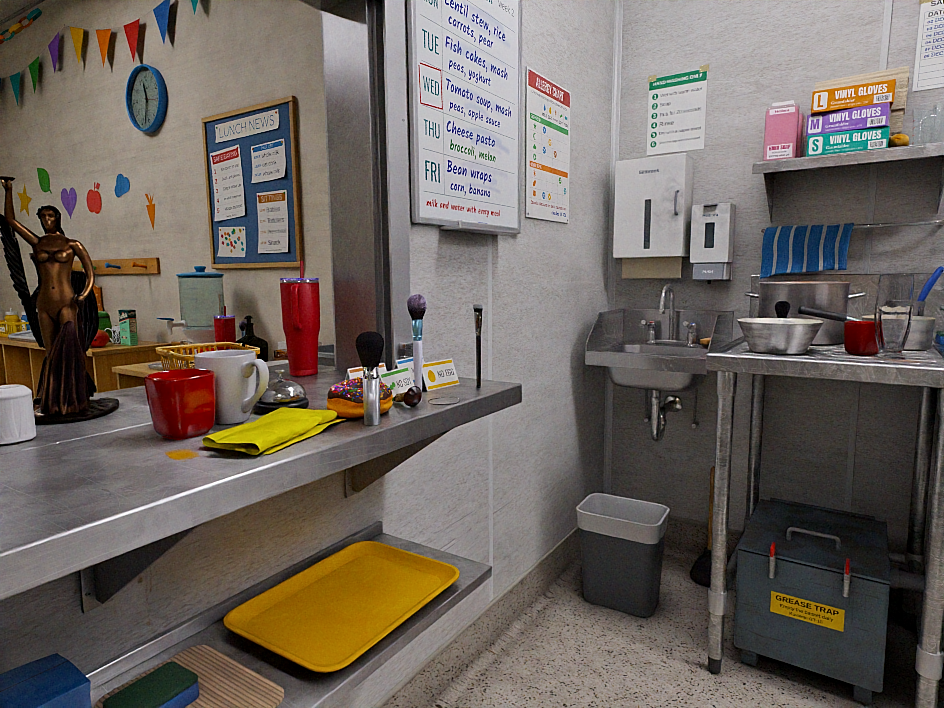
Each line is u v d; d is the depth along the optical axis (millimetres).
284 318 1273
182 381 774
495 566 1797
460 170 1493
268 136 2441
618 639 1858
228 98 2572
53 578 508
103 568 820
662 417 2209
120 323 2931
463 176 1505
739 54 2092
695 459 2329
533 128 1805
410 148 1340
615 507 2147
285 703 805
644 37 2261
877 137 1703
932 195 1846
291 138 2356
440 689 1583
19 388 789
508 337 1774
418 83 1337
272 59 2394
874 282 1925
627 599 1986
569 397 2176
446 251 1486
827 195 1994
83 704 683
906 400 1938
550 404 2046
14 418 781
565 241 2062
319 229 2355
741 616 1718
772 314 1850
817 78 1975
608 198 2368
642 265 2296
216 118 2601
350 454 792
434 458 1500
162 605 929
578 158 2106
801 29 1985
